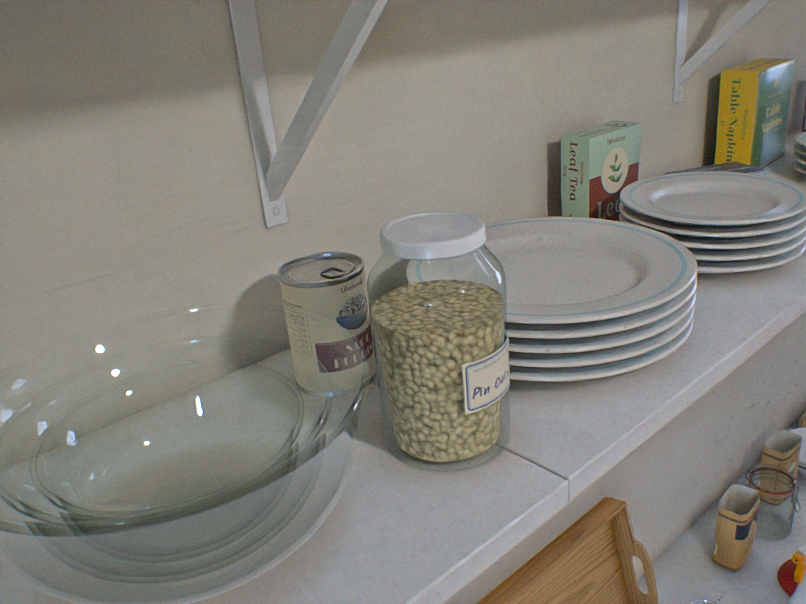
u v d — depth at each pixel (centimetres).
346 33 53.9
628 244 75.1
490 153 89.7
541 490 51.9
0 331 56.7
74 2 54.7
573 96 98.0
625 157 96.4
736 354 68.5
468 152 87.1
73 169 57.5
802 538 158.3
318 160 73.0
